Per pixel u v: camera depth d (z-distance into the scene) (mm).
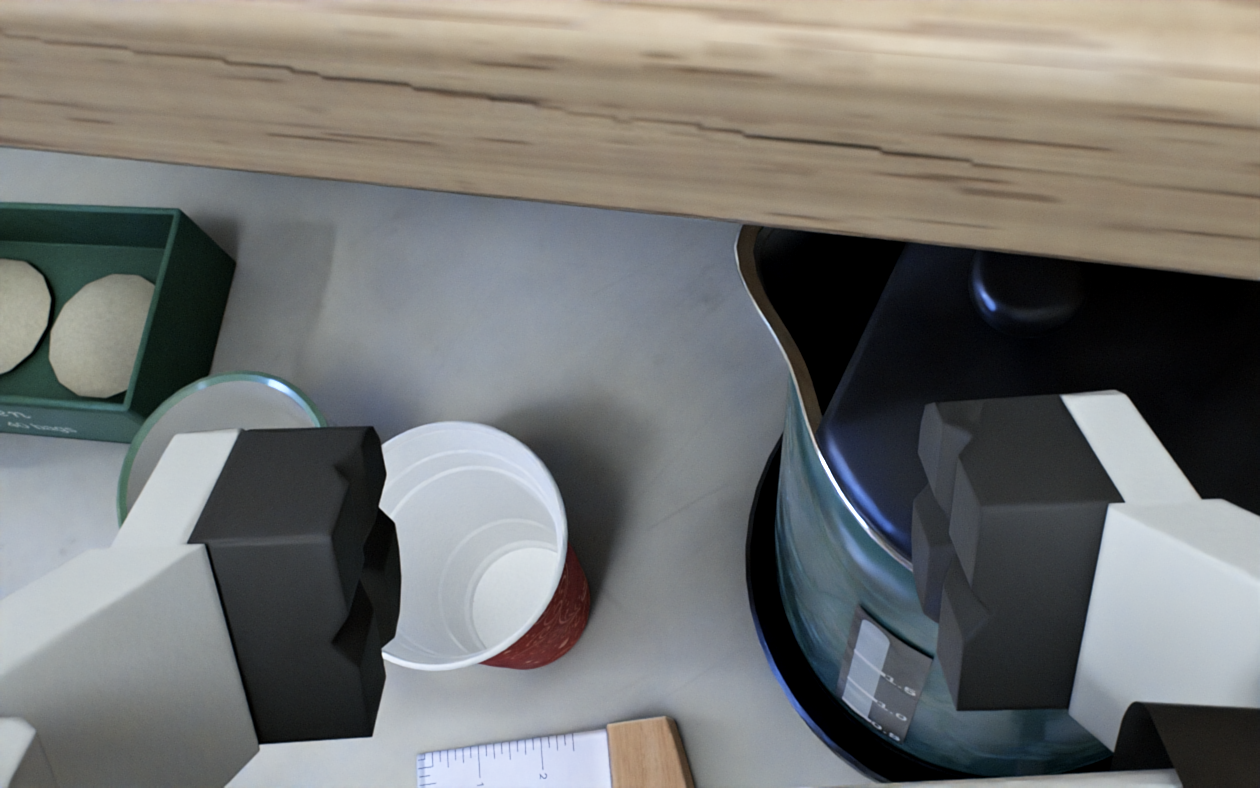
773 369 510
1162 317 259
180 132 89
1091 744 369
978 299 250
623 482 506
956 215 77
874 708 387
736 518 493
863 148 72
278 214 574
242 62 77
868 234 82
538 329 533
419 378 536
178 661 80
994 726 346
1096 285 263
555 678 486
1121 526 80
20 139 95
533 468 403
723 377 512
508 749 477
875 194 77
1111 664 84
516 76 73
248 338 557
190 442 91
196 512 83
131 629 76
